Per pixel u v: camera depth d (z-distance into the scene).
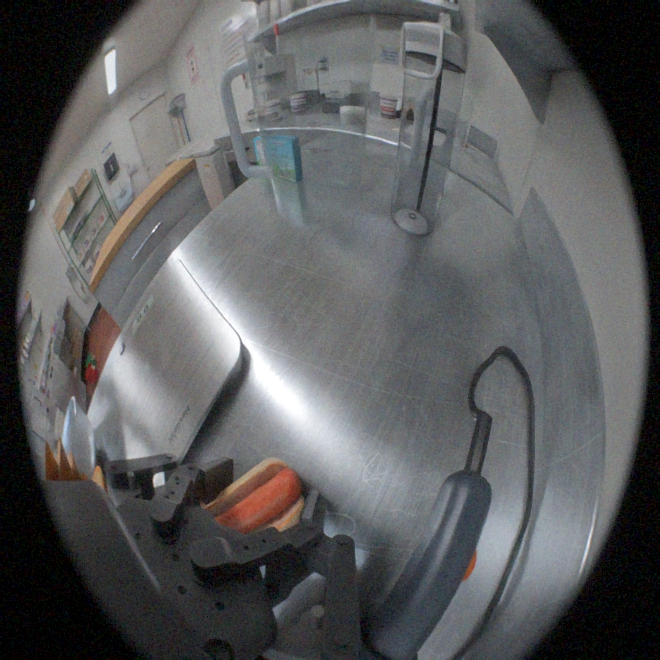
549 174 0.162
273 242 0.258
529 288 0.211
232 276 0.234
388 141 0.489
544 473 0.086
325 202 0.299
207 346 0.168
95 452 0.086
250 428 0.151
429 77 0.100
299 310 0.203
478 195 0.346
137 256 0.547
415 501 0.119
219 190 1.243
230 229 0.287
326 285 0.217
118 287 0.485
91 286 0.319
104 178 0.996
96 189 0.902
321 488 0.130
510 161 0.425
